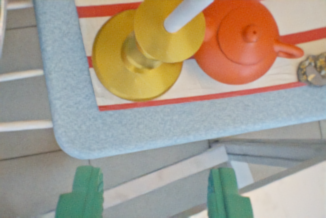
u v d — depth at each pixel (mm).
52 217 1274
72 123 558
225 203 233
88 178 248
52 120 564
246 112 591
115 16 561
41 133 1413
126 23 555
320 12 610
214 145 1431
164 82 560
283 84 598
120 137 566
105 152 565
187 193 1476
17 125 565
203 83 582
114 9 568
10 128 565
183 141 583
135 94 555
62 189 1417
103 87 563
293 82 601
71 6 562
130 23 555
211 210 231
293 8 604
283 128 1532
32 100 1412
